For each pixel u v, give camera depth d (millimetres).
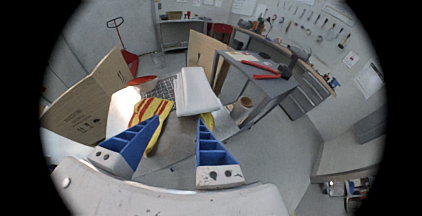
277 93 284
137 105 235
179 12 1088
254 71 340
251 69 345
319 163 814
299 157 947
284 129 1185
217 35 2515
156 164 202
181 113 234
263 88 279
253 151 938
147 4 838
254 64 360
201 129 94
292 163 890
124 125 235
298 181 743
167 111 292
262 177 778
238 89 1479
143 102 256
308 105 928
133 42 1398
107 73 376
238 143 969
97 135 500
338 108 741
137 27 1167
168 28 1659
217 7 1601
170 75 408
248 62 355
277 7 837
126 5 584
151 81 290
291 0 538
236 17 1788
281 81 356
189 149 244
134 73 1244
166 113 287
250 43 1967
